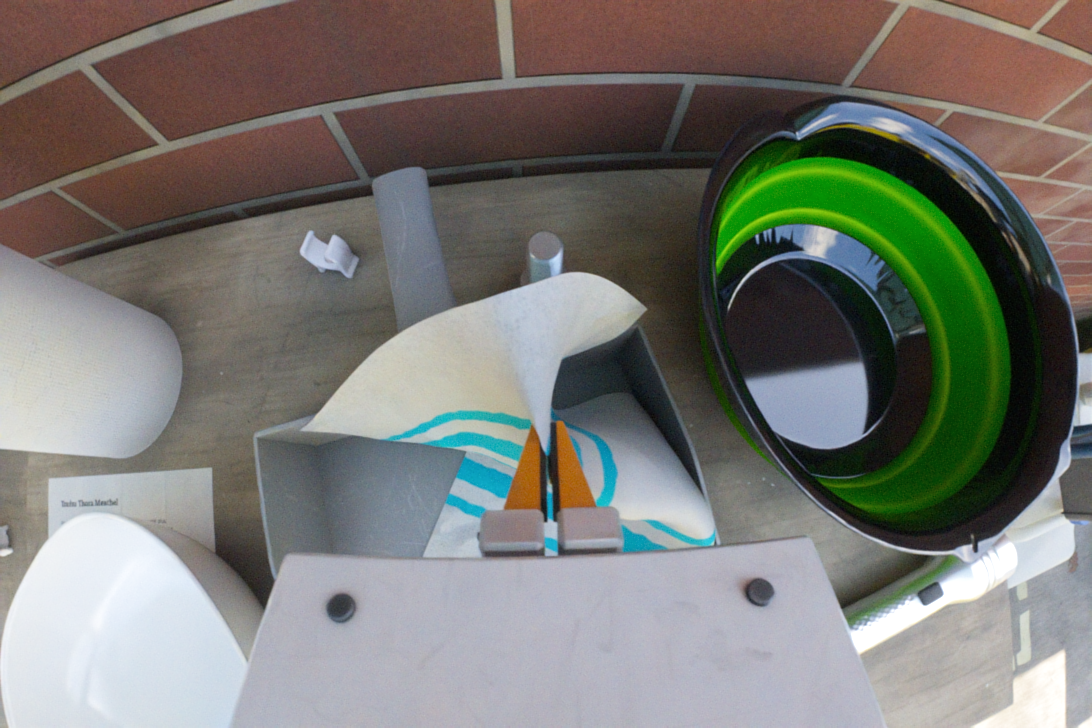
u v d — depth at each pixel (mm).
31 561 221
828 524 265
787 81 246
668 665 76
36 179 197
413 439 236
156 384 236
